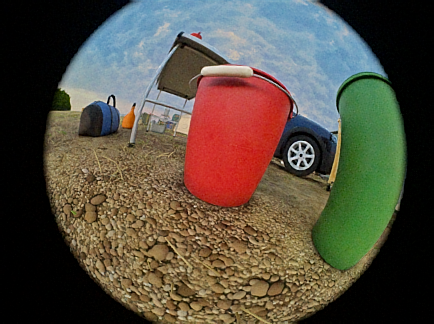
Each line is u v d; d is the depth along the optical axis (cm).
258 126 15.8
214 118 16.1
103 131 26.7
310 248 7.9
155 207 12.6
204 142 17.5
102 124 24.2
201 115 17.5
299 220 18.0
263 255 8.6
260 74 13.0
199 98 18.1
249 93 14.1
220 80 14.7
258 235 13.0
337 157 62.2
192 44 33.5
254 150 17.0
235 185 18.5
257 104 14.6
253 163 17.9
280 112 16.4
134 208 9.7
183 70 67.2
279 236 12.7
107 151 18.7
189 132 21.1
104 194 7.1
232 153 16.7
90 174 6.7
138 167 21.8
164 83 95.5
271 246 10.4
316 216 19.6
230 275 5.3
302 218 19.0
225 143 16.4
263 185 42.7
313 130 102.7
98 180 7.9
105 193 7.4
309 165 106.2
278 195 34.2
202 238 10.5
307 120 111.9
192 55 45.7
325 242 6.1
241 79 13.6
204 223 13.6
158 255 5.3
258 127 15.8
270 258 7.9
